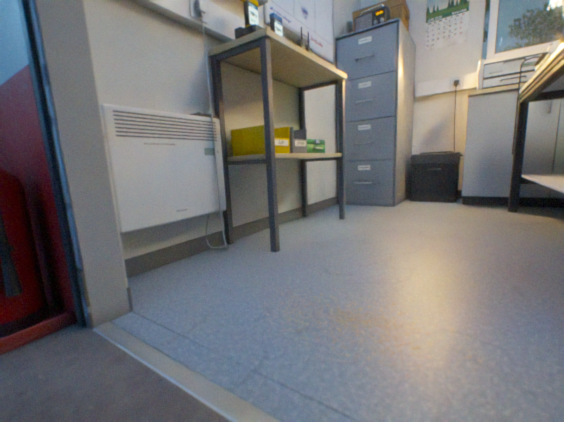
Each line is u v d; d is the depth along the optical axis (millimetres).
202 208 1165
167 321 713
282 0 1642
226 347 599
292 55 1281
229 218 1362
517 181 1744
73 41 626
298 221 1841
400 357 543
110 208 712
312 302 772
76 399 481
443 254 1093
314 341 604
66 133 627
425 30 2408
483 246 1163
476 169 2015
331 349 576
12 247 643
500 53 2184
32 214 784
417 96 2488
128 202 915
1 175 647
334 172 2420
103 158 692
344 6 2370
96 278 696
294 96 1834
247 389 484
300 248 1262
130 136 907
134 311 773
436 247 1180
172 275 1019
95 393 492
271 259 1136
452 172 2221
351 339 605
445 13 2312
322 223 1746
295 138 1492
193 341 628
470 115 1981
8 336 620
